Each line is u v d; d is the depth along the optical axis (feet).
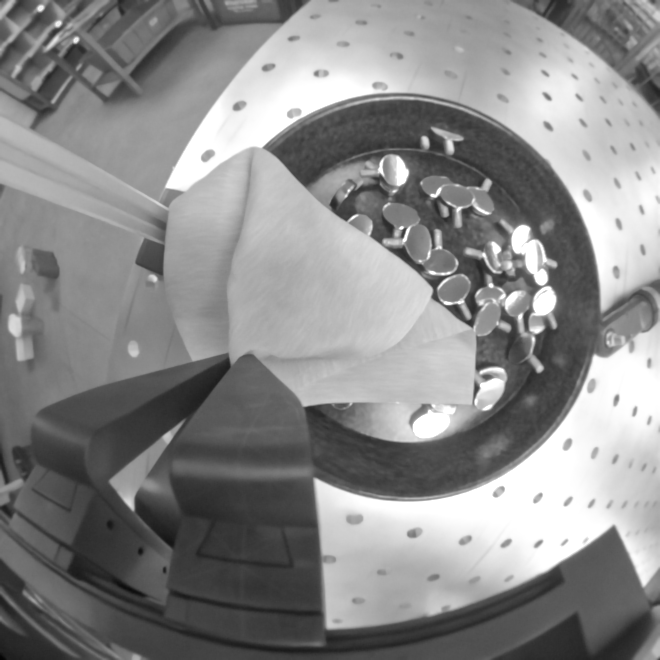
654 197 0.497
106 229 3.521
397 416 0.574
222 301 0.453
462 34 0.533
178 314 0.485
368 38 0.556
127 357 0.615
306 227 0.447
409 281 0.507
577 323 0.466
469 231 0.557
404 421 0.574
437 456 0.528
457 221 0.521
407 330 0.510
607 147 0.513
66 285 3.606
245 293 0.348
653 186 0.494
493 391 0.521
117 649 2.837
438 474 0.484
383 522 0.588
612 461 0.557
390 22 0.548
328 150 0.525
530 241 0.506
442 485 0.457
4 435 4.018
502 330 0.537
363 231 0.547
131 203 0.360
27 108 2.905
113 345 0.617
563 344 0.493
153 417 0.165
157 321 0.607
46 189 0.189
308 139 0.478
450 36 0.537
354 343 0.436
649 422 0.528
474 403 0.526
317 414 0.570
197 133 0.591
